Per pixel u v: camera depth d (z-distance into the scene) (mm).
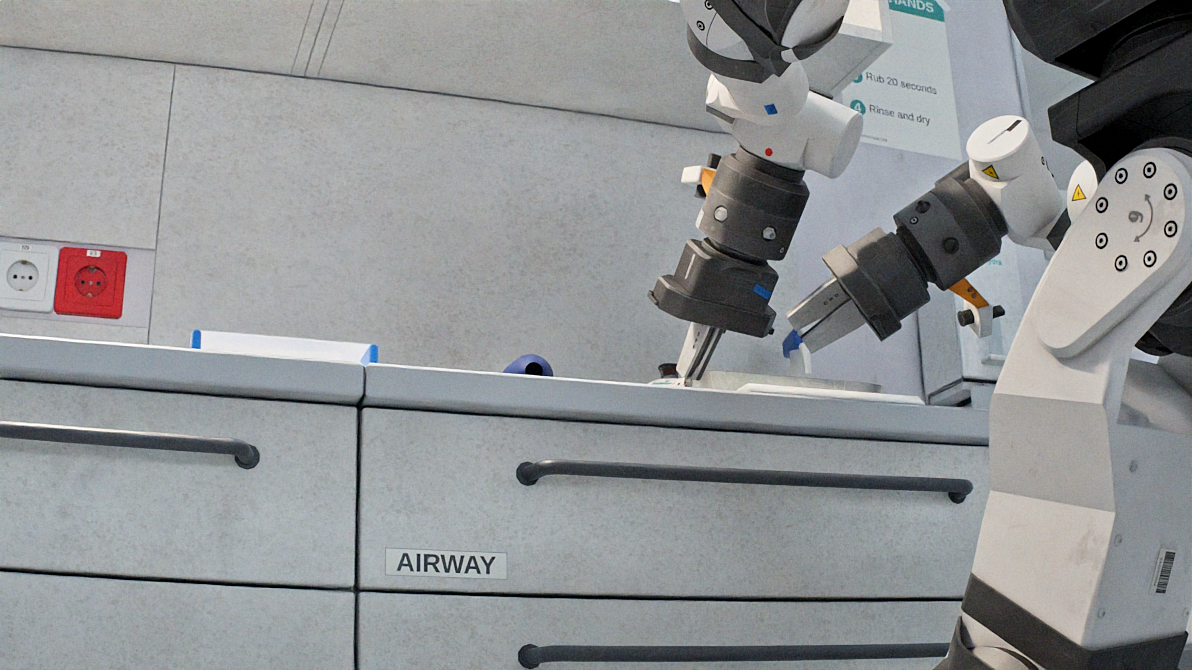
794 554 1194
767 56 969
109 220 1610
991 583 856
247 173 1688
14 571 1006
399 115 1782
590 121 1878
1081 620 785
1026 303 2059
